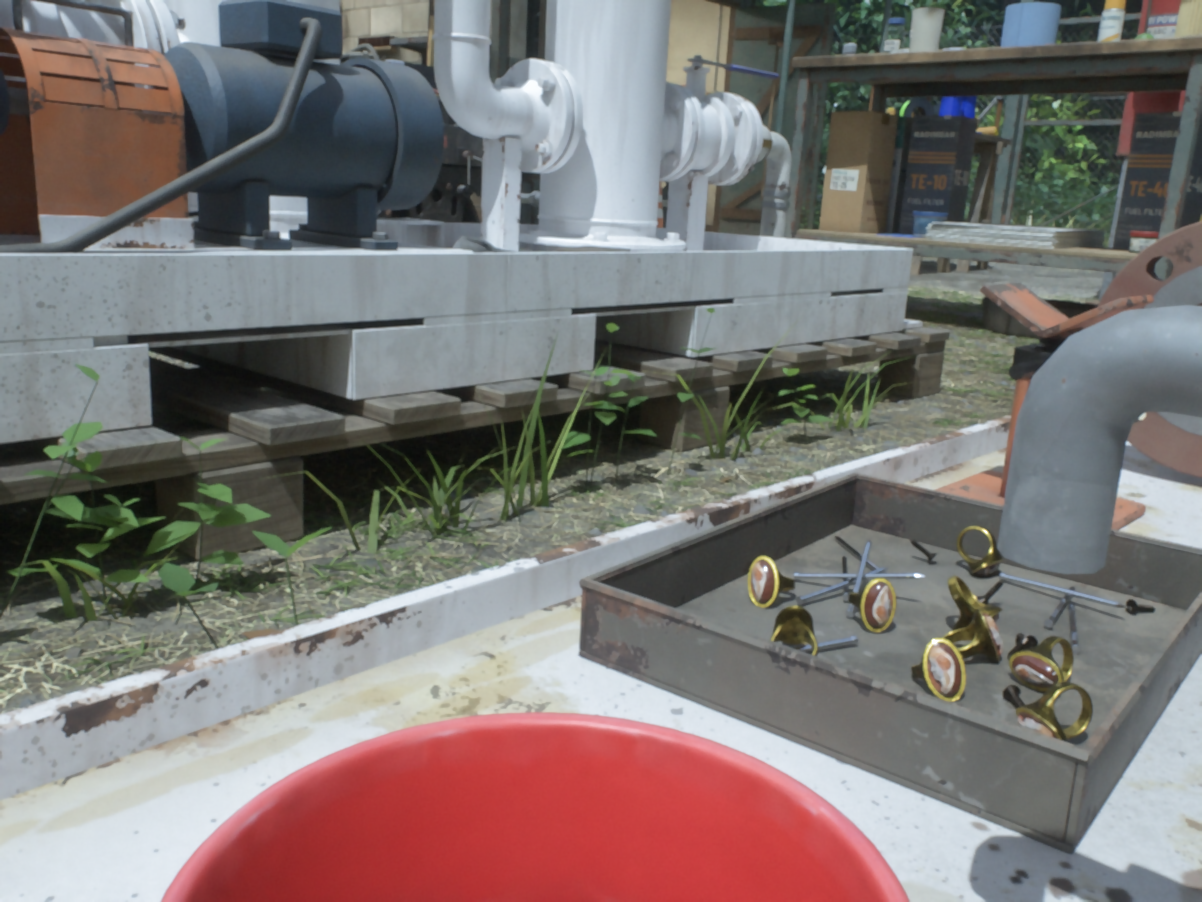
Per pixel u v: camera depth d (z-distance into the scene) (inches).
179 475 40.72
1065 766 13.04
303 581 40.60
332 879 7.19
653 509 52.01
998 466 32.73
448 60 67.55
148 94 41.02
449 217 127.65
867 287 80.13
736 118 88.31
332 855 7.18
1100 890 12.56
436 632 17.86
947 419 77.46
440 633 17.94
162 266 40.10
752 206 391.17
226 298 42.22
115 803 13.12
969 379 96.76
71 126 39.13
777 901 7.15
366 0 322.06
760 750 15.16
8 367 36.90
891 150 149.50
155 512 47.65
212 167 41.73
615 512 51.42
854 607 19.86
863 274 79.29
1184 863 13.19
